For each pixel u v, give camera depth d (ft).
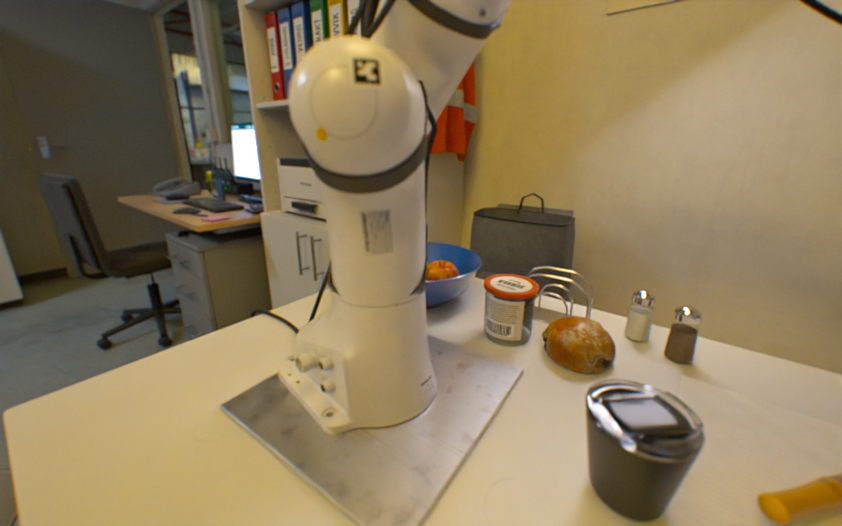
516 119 3.789
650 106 3.040
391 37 1.148
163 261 5.918
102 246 5.237
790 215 2.655
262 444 1.218
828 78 2.398
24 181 8.397
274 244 4.877
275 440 1.215
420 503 1.006
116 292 8.231
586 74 3.287
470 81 3.666
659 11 2.866
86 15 8.331
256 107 4.590
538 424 1.332
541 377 1.604
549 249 2.974
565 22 3.301
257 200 5.246
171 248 5.519
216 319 5.163
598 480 1.015
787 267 2.728
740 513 1.012
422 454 1.165
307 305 2.299
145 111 9.509
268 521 0.981
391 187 0.992
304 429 1.263
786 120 2.561
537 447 1.231
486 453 1.205
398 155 0.920
